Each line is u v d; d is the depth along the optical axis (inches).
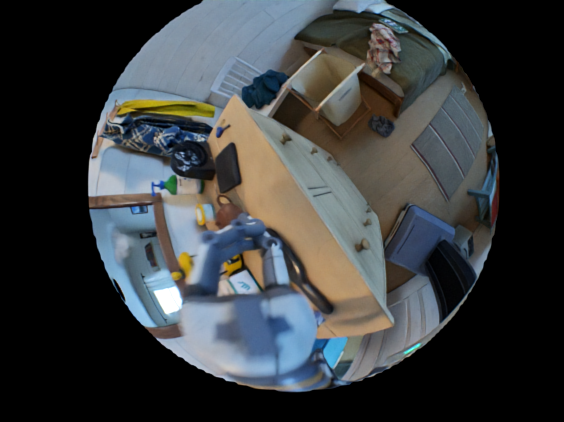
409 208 29.08
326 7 18.65
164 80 21.13
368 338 19.38
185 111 24.18
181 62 20.51
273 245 4.83
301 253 9.15
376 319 5.73
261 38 29.07
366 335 21.61
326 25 24.07
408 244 26.77
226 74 36.50
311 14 22.76
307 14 22.58
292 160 13.80
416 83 16.87
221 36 20.90
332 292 7.87
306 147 23.58
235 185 12.05
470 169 18.14
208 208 14.67
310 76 30.68
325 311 7.35
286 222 9.72
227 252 4.49
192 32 12.40
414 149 32.56
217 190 14.80
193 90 33.36
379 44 14.92
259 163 10.92
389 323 5.00
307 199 8.82
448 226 20.60
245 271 11.98
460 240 16.24
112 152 6.92
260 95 37.52
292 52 40.63
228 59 29.34
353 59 26.37
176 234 13.59
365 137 41.94
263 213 10.86
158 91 22.31
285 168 9.62
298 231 9.23
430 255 21.76
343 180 29.66
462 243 14.53
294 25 27.40
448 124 22.64
